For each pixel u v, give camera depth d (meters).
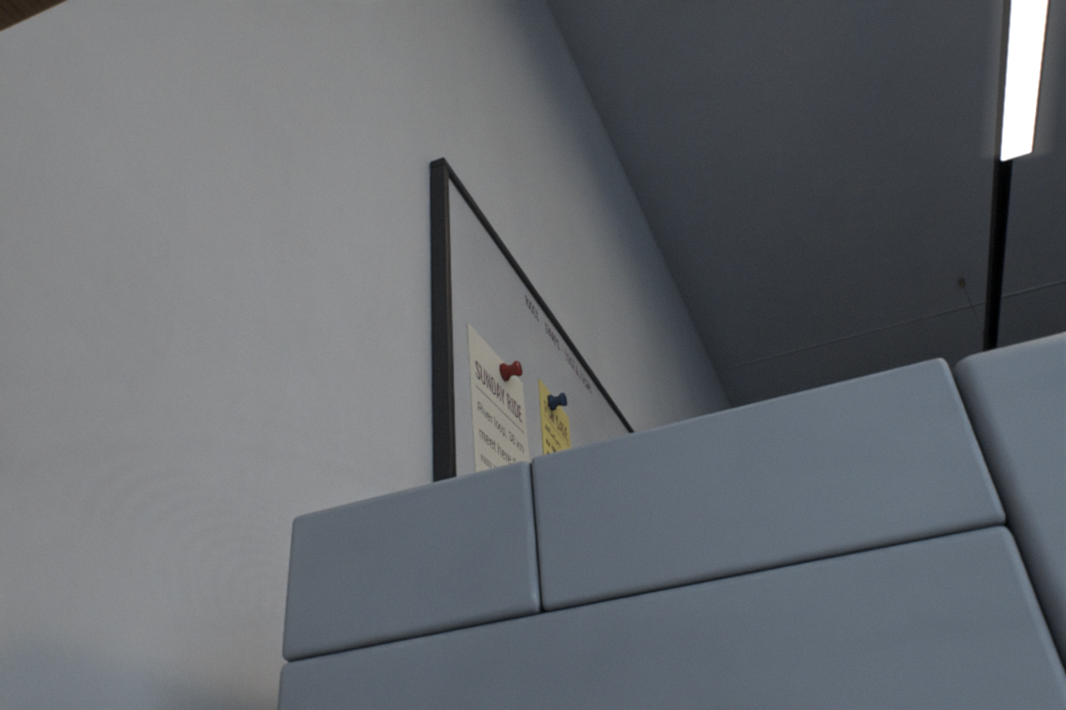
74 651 0.389
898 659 0.270
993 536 0.277
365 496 0.661
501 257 1.102
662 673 0.294
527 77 1.595
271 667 0.510
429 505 0.360
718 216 2.677
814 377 3.545
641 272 2.283
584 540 0.327
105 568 0.417
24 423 0.395
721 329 3.200
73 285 0.444
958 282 3.065
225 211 0.587
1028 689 0.254
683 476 0.325
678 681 0.291
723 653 0.290
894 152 2.503
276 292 0.620
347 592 0.354
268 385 0.581
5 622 0.362
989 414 0.296
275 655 0.516
